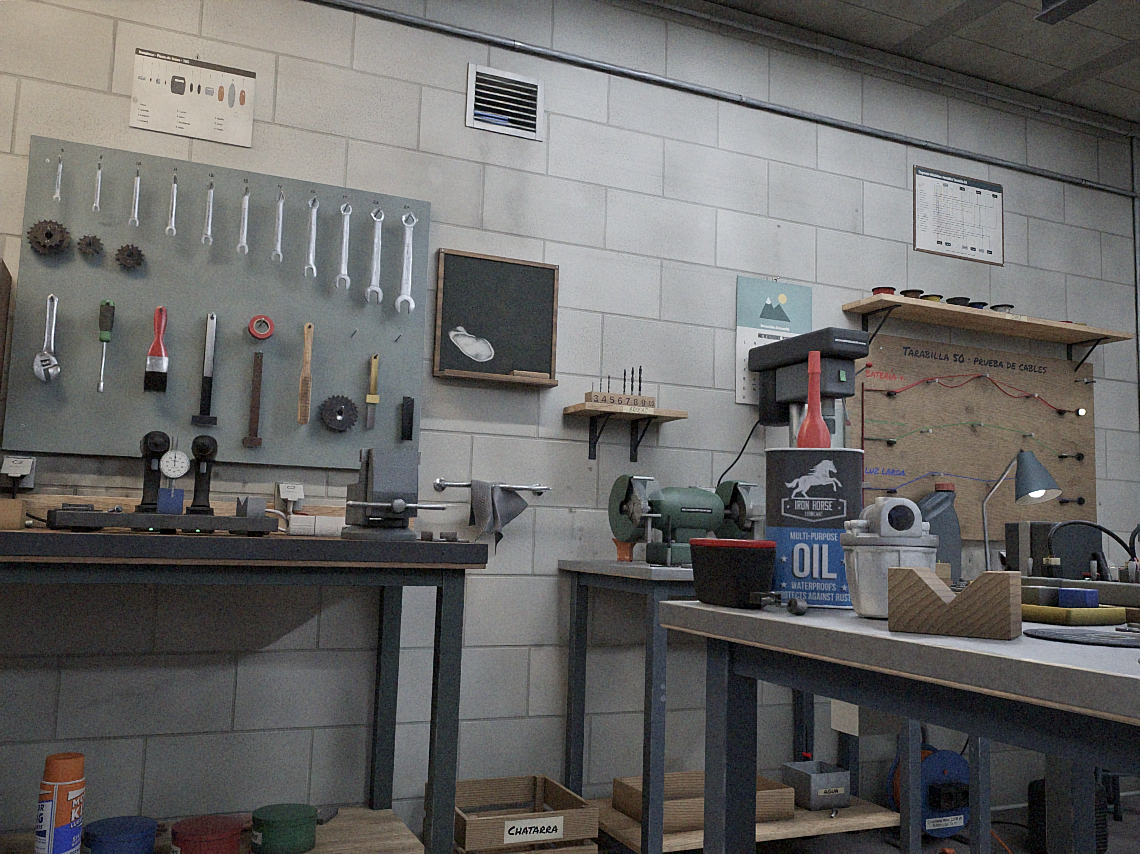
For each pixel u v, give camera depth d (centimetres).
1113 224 401.5
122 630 241.7
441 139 286.5
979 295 367.8
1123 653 67.2
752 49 334.9
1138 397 398.6
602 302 303.3
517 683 281.7
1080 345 385.9
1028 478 324.6
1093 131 401.4
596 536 295.7
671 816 250.7
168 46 257.9
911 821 267.2
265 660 254.6
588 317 300.9
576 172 303.5
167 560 187.6
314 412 262.1
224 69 262.7
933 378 351.9
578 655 282.5
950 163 367.6
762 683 314.9
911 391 347.3
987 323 352.8
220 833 208.5
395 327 273.1
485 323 285.5
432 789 209.0
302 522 240.1
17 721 231.1
